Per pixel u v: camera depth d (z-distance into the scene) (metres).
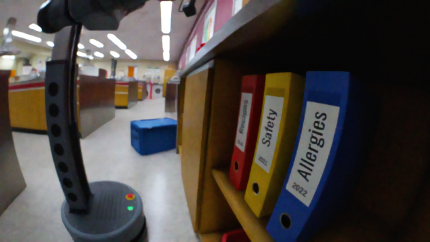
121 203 0.598
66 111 0.396
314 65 0.336
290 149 0.278
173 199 0.994
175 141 1.900
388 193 0.192
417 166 0.118
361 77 0.285
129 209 0.573
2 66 2.413
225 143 0.526
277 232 0.232
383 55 0.124
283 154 0.274
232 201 0.362
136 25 3.924
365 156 0.241
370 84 0.281
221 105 0.491
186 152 0.873
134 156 1.546
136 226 0.523
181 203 0.965
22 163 0.725
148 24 3.929
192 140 0.691
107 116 2.696
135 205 0.611
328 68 0.322
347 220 0.243
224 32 0.278
